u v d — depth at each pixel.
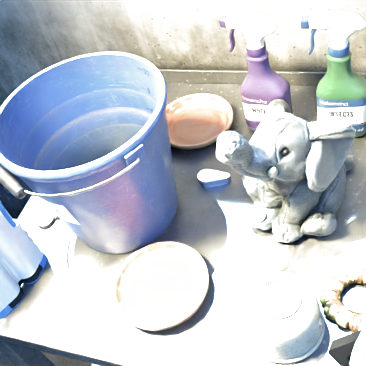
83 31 1.238
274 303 0.735
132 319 0.837
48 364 1.129
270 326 0.719
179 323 0.815
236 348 0.791
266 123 0.776
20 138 0.907
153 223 0.917
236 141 0.705
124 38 1.215
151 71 0.859
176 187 1.030
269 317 0.721
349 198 0.922
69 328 0.879
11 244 0.884
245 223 0.937
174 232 0.960
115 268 0.937
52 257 0.986
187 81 1.233
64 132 0.988
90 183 0.769
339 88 0.931
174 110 1.160
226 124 1.096
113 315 0.876
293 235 0.869
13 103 0.894
